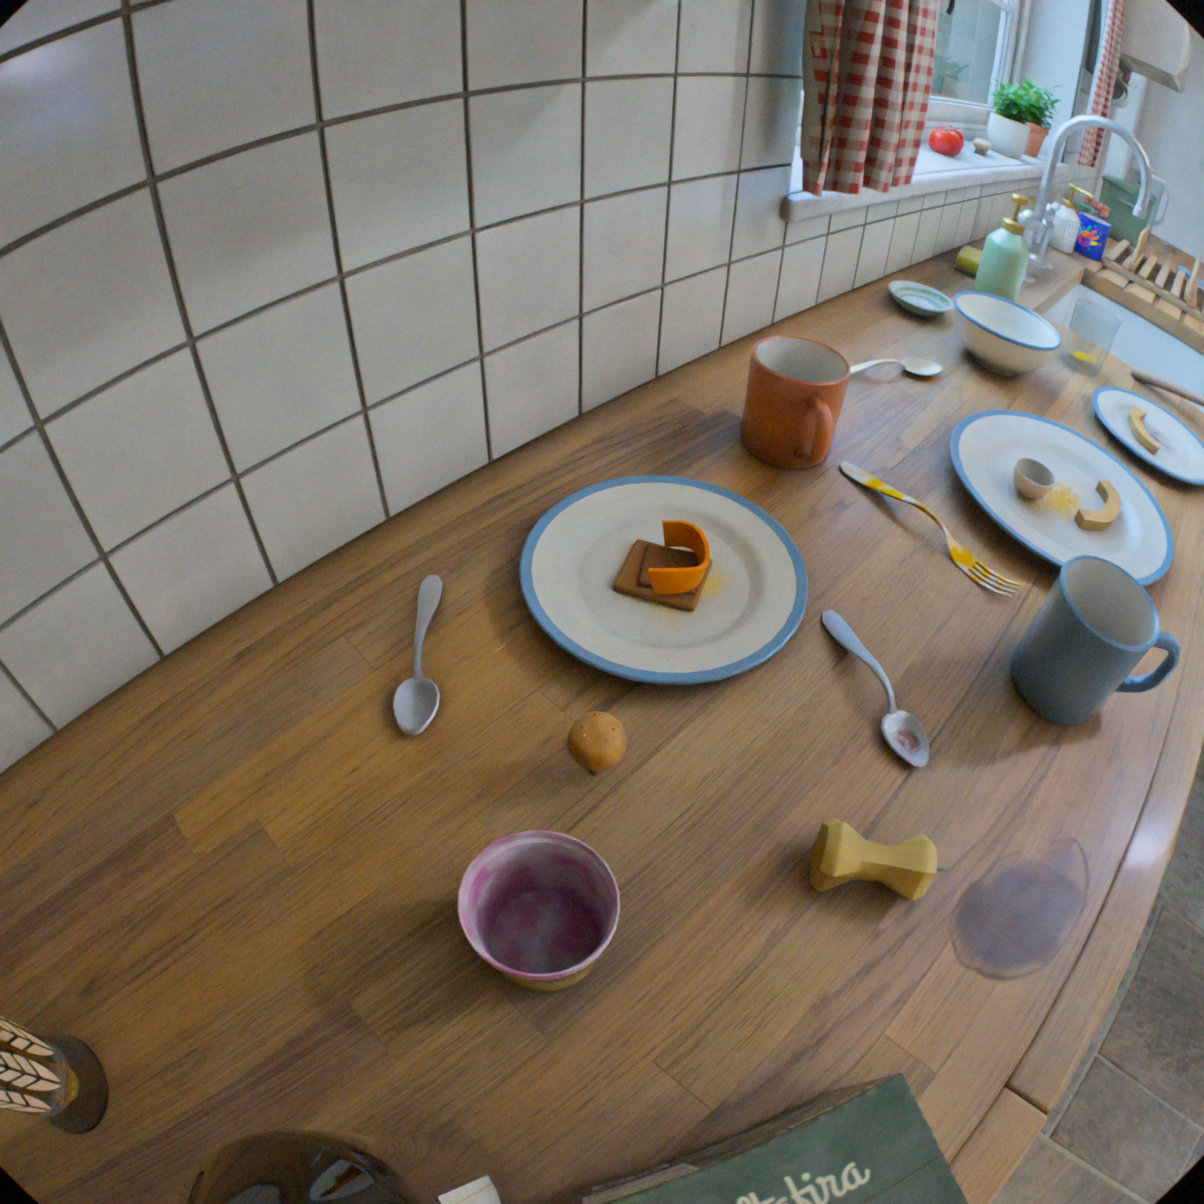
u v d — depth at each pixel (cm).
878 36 47.8
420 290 44.9
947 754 41.8
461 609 49.4
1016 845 37.1
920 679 45.8
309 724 42.7
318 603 49.5
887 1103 20.4
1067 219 118.7
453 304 47.6
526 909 35.0
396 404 49.3
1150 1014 96.6
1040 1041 28.5
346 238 38.5
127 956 30.9
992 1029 29.5
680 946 34.1
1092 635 37.1
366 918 34.5
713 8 44.6
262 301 37.0
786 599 48.4
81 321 29.0
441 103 36.7
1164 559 52.2
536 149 43.9
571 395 62.5
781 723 43.6
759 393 57.3
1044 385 76.5
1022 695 44.3
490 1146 26.5
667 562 50.6
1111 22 98.5
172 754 40.4
